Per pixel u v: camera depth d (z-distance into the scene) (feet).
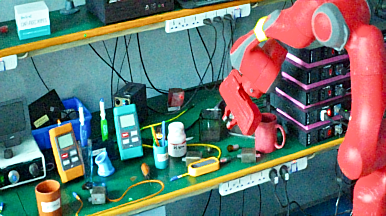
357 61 6.524
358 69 6.531
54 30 8.406
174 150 8.448
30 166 8.013
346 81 8.596
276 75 7.647
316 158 11.922
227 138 8.836
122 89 9.278
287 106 8.727
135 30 8.646
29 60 9.312
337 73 8.471
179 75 10.366
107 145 8.427
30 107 9.160
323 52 8.283
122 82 9.996
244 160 8.260
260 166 8.202
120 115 8.418
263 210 11.706
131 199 7.692
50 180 7.495
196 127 9.151
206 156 8.459
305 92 8.335
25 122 8.283
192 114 9.499
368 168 6.558
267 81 7.644
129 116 8.451
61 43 8.187
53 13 9.024
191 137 8.855
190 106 9.674
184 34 10.229
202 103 9.790
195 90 10.176
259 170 8.214
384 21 8.945
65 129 8.062
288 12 7.150
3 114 8.167
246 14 9.180
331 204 12.152
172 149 8.456
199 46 10.387
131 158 8.434
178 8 8.871
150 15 8.684
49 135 8.800
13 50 7.952
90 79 9.770
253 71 7.640
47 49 8.214
